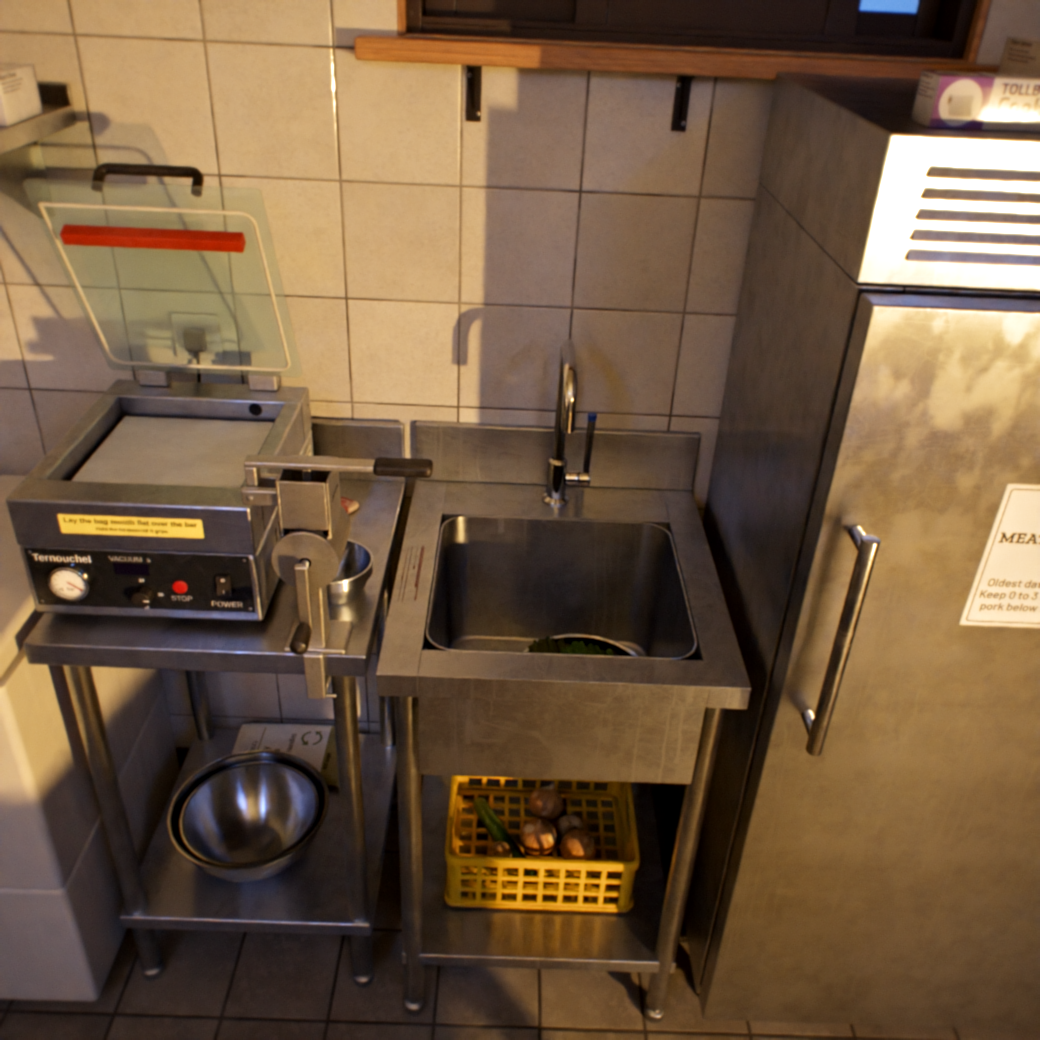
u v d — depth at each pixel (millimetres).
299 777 1945
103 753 1575
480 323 1737
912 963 1639
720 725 1460
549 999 1883
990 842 1483
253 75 1528
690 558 1683
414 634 1468
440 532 1723
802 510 1254
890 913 1572
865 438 1129
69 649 1415
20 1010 1819
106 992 1857
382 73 1525
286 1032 1804
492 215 1638
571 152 1584
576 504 1828
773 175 1462
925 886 1537
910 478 1156
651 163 1592
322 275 1693
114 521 1359
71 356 1775
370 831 1963
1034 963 1637
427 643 1473
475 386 1800
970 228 1059
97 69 1525
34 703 1499
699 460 1877
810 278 1259
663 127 1563
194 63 1520
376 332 1747
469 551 1812
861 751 1387
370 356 1771
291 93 1541
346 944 1966
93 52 1513
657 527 1776
